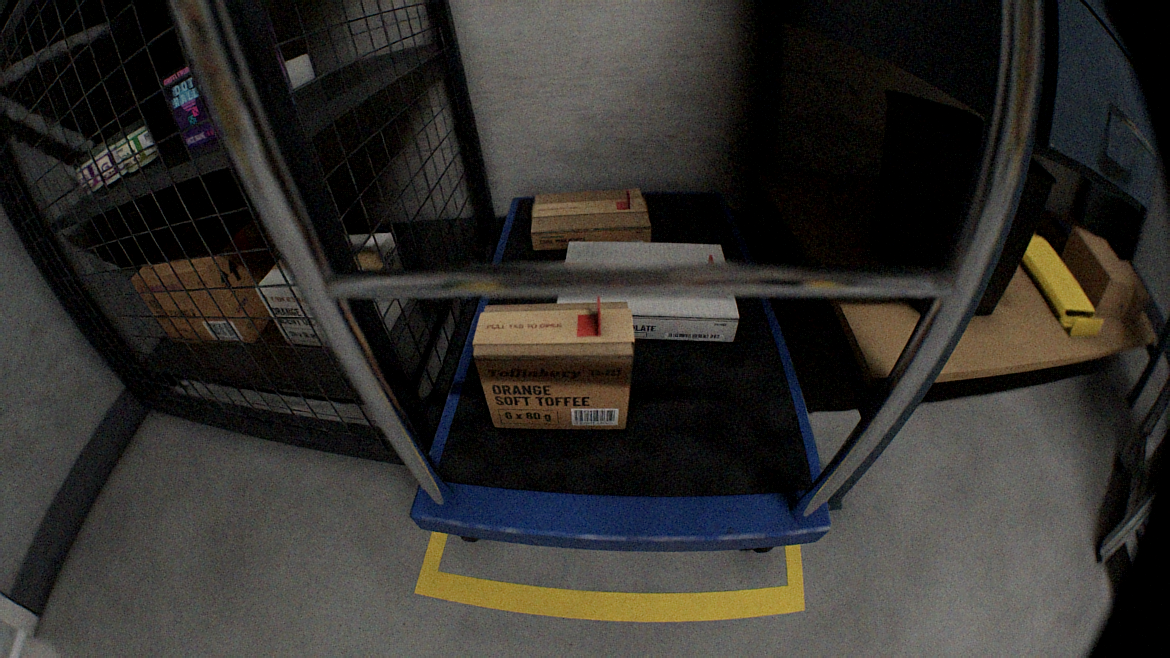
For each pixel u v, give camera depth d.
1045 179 0.179
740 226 0.913
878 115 0.625
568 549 0.543
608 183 0.942
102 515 0.678
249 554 0.601
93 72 0.674
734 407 0.468
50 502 0.589
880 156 0.681
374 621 0.502
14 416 0.538
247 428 0.744
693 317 0.559
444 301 0.818
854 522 0.431
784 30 0.601
